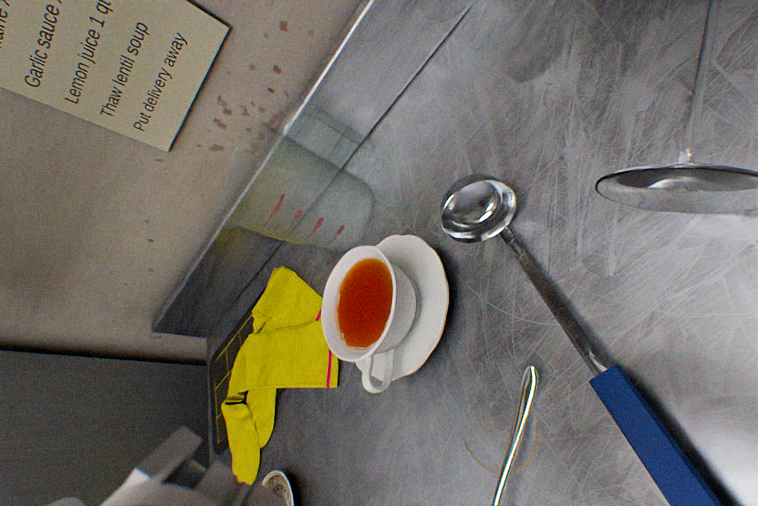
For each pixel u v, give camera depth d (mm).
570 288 287
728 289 223
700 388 221
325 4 425
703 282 232
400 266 411
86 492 600
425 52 467
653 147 270
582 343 258
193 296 674
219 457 615
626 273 263
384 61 462
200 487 55
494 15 414
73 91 416
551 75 344
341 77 462
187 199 559
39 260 567
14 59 382
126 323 719
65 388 667
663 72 277
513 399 297
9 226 516
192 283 650
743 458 202
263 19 420
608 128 296
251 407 564
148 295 680
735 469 203
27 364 655
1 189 477
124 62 409
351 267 401
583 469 253
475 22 433
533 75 358
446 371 348
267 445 525
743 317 215
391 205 460
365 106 498
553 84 340
